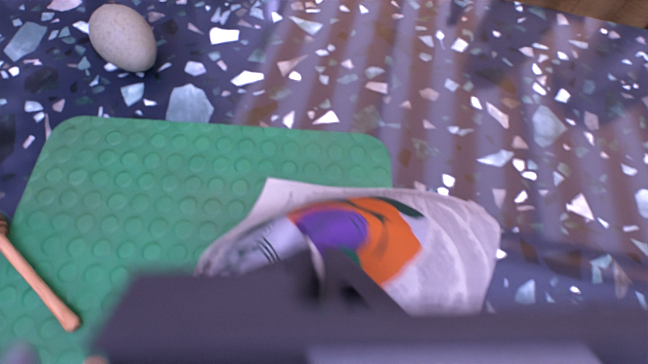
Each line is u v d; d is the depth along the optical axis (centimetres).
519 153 36.3
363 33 42.5
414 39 42.4
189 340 5.2
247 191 33.0
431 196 28.7
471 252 23.4
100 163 33.6
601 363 5.1
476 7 45.2
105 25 34.0
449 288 19.3
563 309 5.3
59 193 32.2
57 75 38.2
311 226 11.1
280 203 29.9
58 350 26.9
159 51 40.2
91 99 37.1
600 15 68.5
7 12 41.9
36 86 37.5
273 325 5.4
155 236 30.9
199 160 34.1
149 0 43.5
